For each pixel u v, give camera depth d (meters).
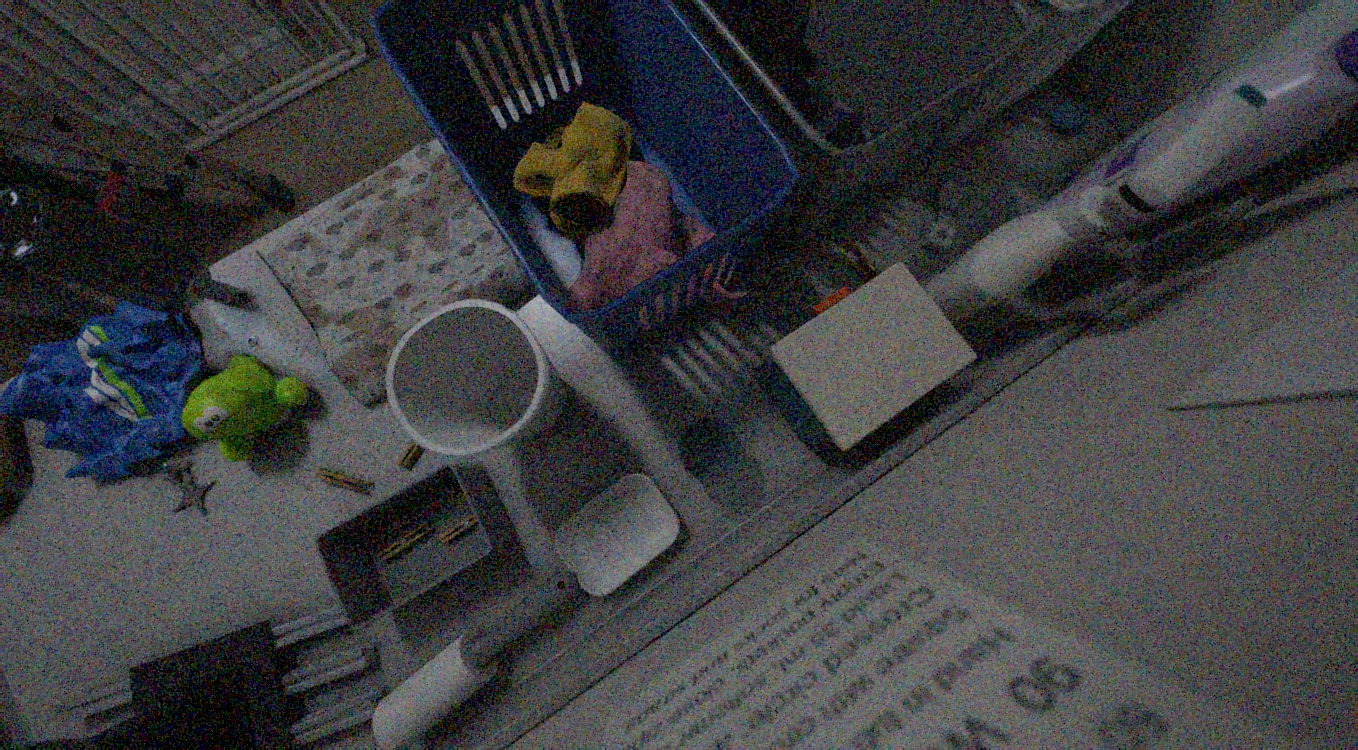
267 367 0.466
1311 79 0.244
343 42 1.594
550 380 0.329
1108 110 0.515
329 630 0.424
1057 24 0.345
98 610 0.426
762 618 0.255
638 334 0.412
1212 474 0.155
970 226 0.493
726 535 0.435
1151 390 0.229
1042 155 0.508
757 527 0.400
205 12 1.342
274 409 0.431
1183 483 0.159
